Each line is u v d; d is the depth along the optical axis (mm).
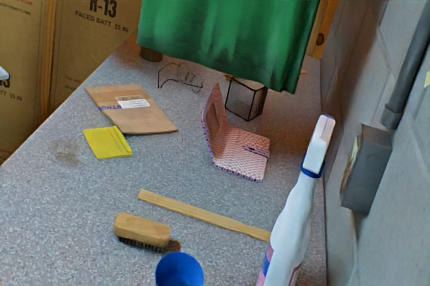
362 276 749
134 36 1641
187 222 968
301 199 779
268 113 1429
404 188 662
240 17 958
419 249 567
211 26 979
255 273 903
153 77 1435
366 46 1132
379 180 772
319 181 1204
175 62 1556
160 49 1012
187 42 1000
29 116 2240
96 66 2098
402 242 623
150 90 1367
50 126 1116
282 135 1344
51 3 2030
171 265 813
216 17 970
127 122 1186
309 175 763
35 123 2249
